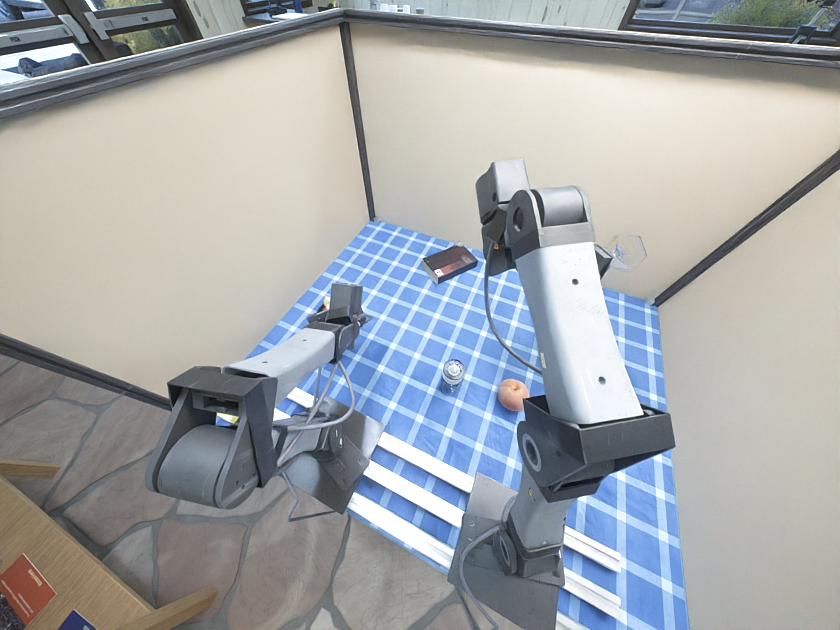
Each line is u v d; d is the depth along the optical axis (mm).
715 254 703
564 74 582
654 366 763
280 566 1047
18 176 331
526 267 266
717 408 568
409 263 999
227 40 458
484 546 499
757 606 401
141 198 442
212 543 1085
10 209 333
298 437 346
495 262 352
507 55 598
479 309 877
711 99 524
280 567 1045
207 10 2689
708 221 671
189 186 498
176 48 413
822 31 2546
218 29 2819
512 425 667
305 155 716
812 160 529
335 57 696
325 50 662
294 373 337
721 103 523
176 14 2572
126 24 2301
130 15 2325
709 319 670
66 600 841
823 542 362
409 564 1052
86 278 416
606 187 707
